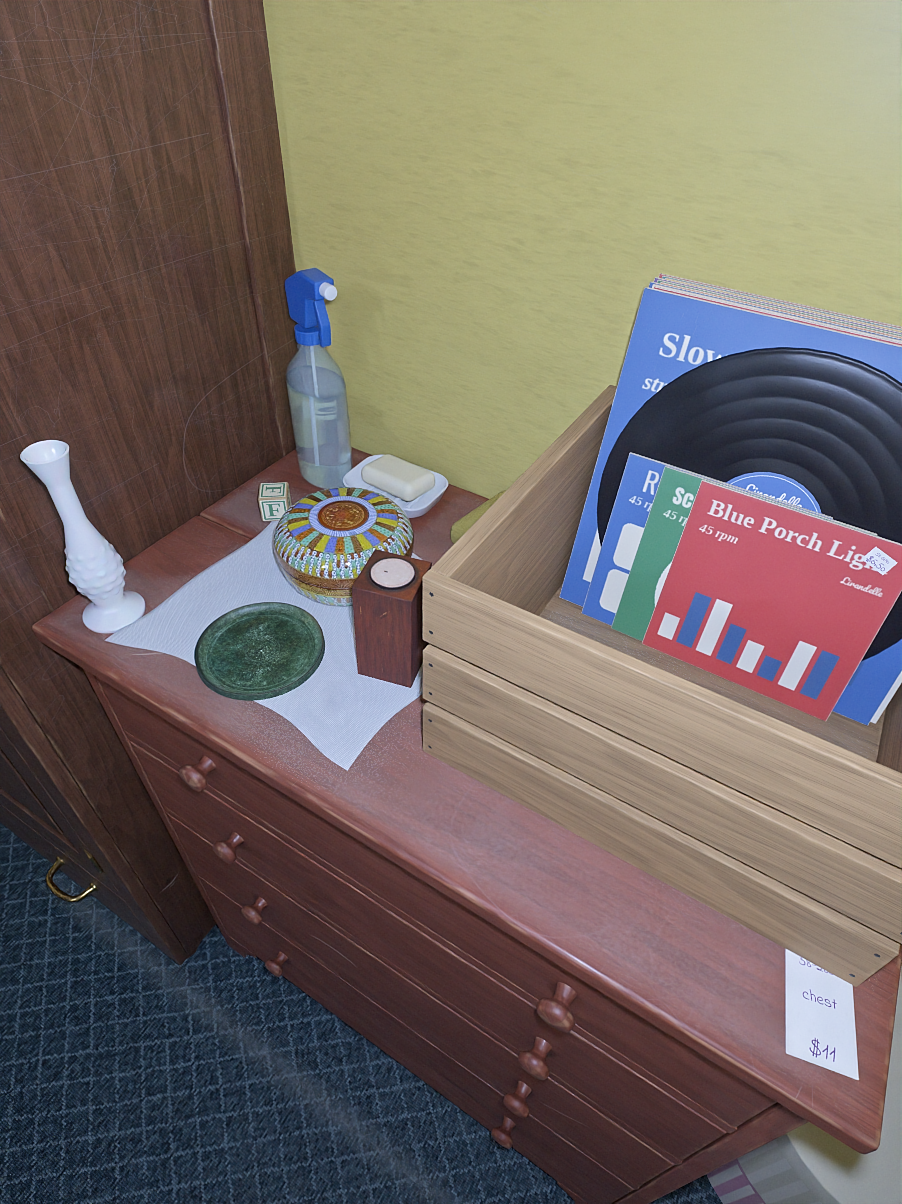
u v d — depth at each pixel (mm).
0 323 584
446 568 477
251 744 614
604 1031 591
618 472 656
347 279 832
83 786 866
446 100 652
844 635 602
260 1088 1172
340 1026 1242
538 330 741
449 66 633
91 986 1275
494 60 611
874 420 537
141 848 1017
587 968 490
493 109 635
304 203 801
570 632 437
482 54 613
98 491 730
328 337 766
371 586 595
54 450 606
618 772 484
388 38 647
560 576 746
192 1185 1079
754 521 602
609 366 723
